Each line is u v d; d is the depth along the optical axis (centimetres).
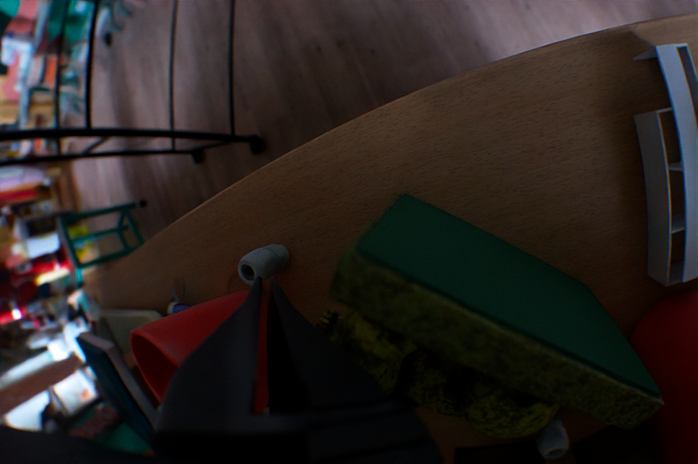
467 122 11.8
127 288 32.8
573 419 12.4
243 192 18.3
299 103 106.4
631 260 9.6
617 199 9.4
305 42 98.0
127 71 153.3
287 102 108.3
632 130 8.2
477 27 72.6
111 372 18.8
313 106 104.4
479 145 11.9
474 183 12.4
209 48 117.4
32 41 106.0
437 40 79.5
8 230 271.7
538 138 10.6
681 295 7.6
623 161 8.9
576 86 9.1
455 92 11.6
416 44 82.8
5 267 78.0
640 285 9.5
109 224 217.3
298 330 7.9
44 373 148.7
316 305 18.2
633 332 9.7
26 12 87.9
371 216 15.0
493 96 11.0
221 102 122.2
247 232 19.0
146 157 160.6
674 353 6.0
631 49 7.0
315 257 17.2
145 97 148.4
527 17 64.1
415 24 80.5
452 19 75.0
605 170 9.4
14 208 282.1
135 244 197.1
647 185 8.3
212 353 5.7
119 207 150.5
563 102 9.6
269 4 98.7
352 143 14.4
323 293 17.7
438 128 12.5
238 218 19.1
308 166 15.8
